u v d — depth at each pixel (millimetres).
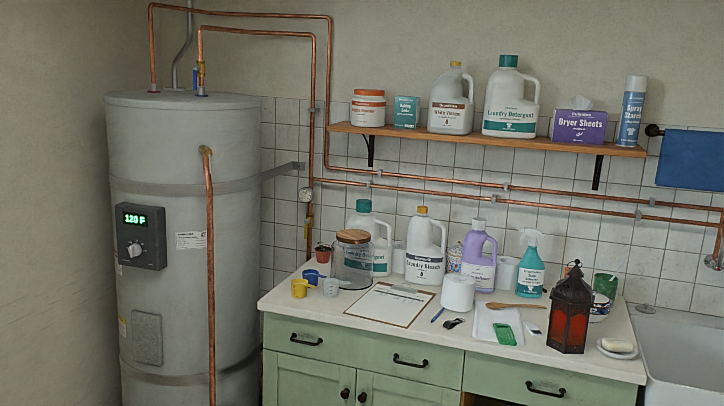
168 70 2594
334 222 2504
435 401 1887
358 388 1967
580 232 2193
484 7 2124
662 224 2099
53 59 2045
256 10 2402
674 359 2065
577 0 2026
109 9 2267
